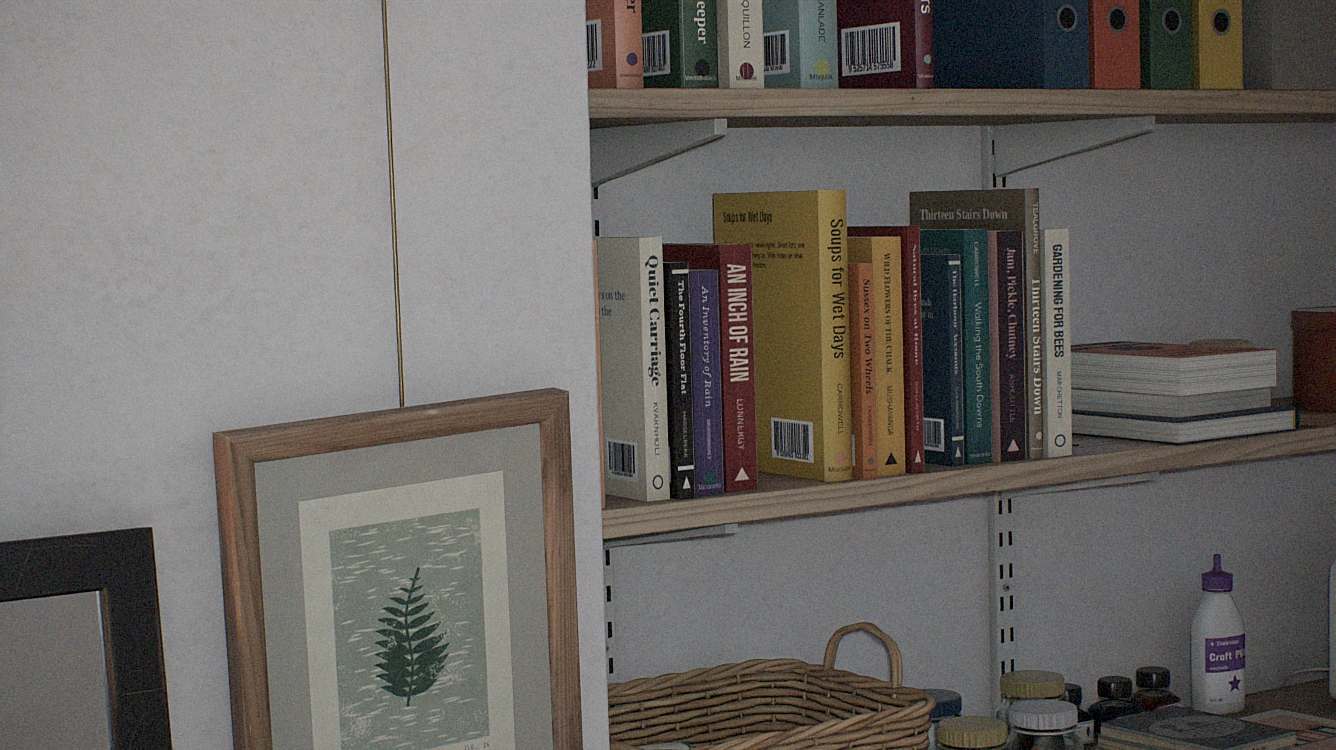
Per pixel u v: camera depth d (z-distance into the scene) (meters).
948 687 2.203
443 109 1.537
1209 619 2.303
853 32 1.911
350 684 1.494
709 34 1.739
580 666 1.618
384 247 1.519
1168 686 2.265
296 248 1.485
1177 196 2.333
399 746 1.520
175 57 1.434
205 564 1.462
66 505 1.411
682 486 1.741
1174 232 2.333
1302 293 2.440
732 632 2.063
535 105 1.574
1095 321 2.281
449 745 1.541
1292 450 2.085
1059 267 1.933
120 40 1.414
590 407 1.611
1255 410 2.069
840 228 1.811
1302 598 2.465
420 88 1.527
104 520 1.425
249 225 1.466
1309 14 2.069
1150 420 2.027
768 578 2.081
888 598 2.157
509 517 1.545
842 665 2.132
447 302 1.546
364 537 1.487
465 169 1.548
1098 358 2.097
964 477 1.876
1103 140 2.053
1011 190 1.927
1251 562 2.420
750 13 1.750
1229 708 2.312
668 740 1.977
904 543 2.164
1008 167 2.166
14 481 1.393
